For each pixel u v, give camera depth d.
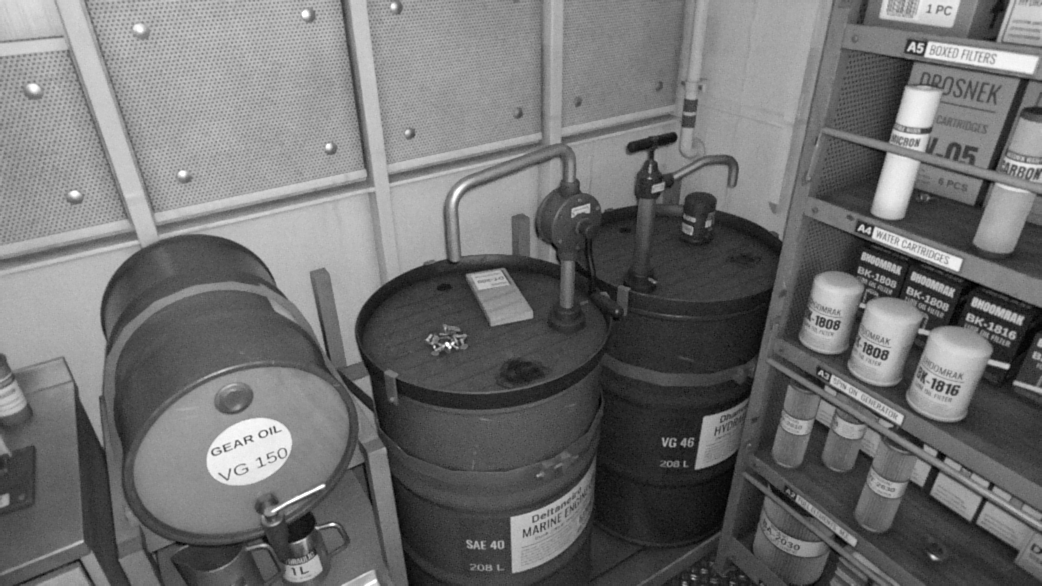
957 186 1.347
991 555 1.472
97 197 1.378
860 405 1.579
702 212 1.873
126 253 1.483
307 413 1.155
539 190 2.039
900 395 1.375
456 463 1.423
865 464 1.717
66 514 1.116
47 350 1.480
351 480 1.740
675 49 2.067
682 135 2.091
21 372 1.374
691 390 1.741
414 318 1.606
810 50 1.714
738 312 1.628
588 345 1.494
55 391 1.406
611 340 1.759
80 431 1.324
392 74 1.608
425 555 1.654
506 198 1.996
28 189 1.307
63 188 1.338
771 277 1.750
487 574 1.608
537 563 1.626
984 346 1.231
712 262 1.830
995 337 1.364
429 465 1.449
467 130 1.788
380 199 1.691
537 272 1.795
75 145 1.318
